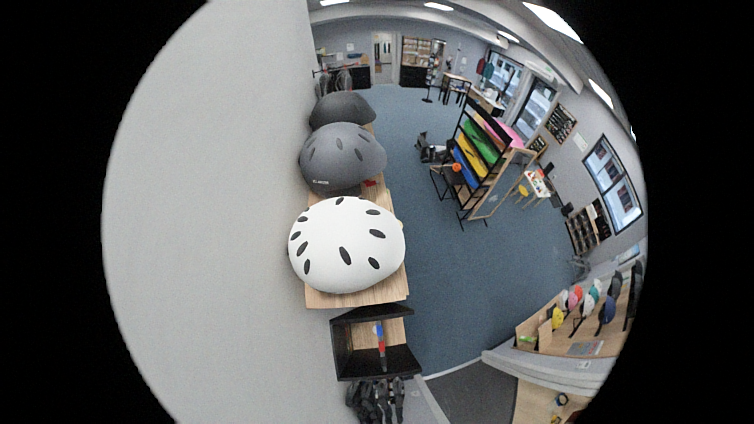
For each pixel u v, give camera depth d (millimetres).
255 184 246
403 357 605
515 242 1987
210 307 111
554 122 1790
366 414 498
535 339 827
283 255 333
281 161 352
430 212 2242
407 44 3037
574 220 1741
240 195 203
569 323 669
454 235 2083
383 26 2507
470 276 1833
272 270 278
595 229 1129
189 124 78
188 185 98
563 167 1995
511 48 1687
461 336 1520
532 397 571
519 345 1015
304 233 261
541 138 2252
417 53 3322
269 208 294
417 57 3536
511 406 809
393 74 4478
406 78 4083
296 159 450
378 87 4448
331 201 295
